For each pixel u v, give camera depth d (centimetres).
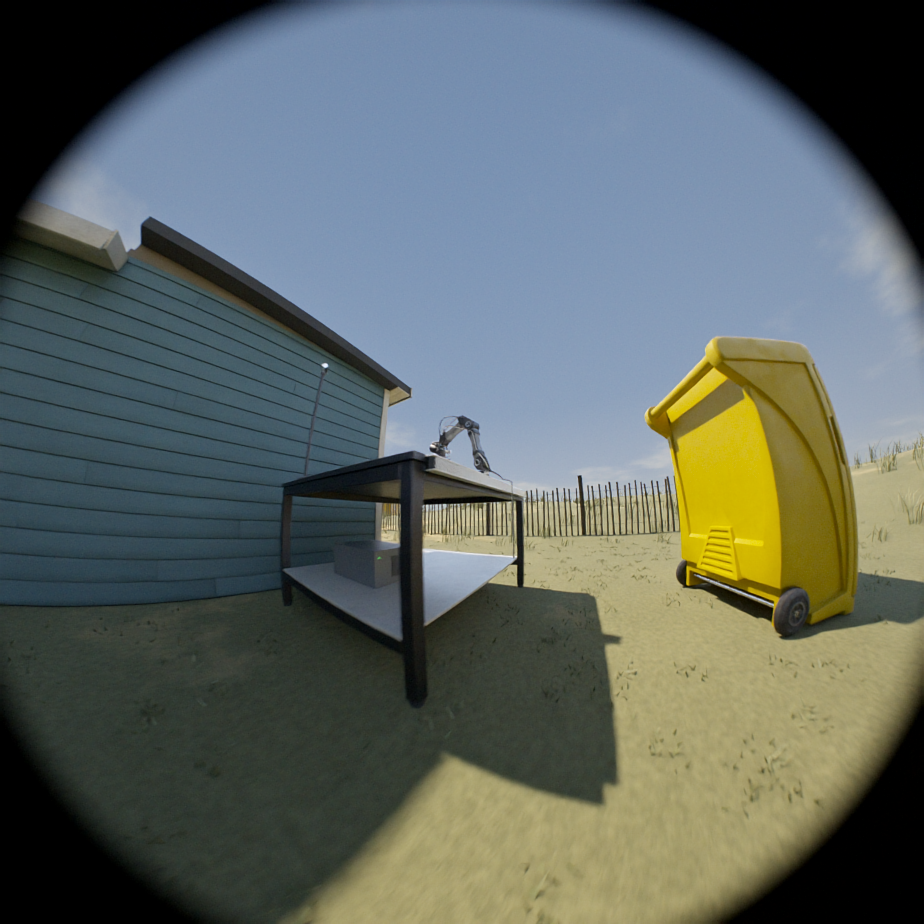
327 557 156.3
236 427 104.5
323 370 106.7
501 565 131.8
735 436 58.9
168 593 60.5
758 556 45.2
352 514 182.3
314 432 155.7
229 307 88.8
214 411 91.6
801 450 33.2
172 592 62.6
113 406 40.4
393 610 66.1
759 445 45.4
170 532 67.6
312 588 78.0
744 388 48.0
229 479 100.2
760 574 42.8
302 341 142.2
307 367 148.4
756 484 49.2
